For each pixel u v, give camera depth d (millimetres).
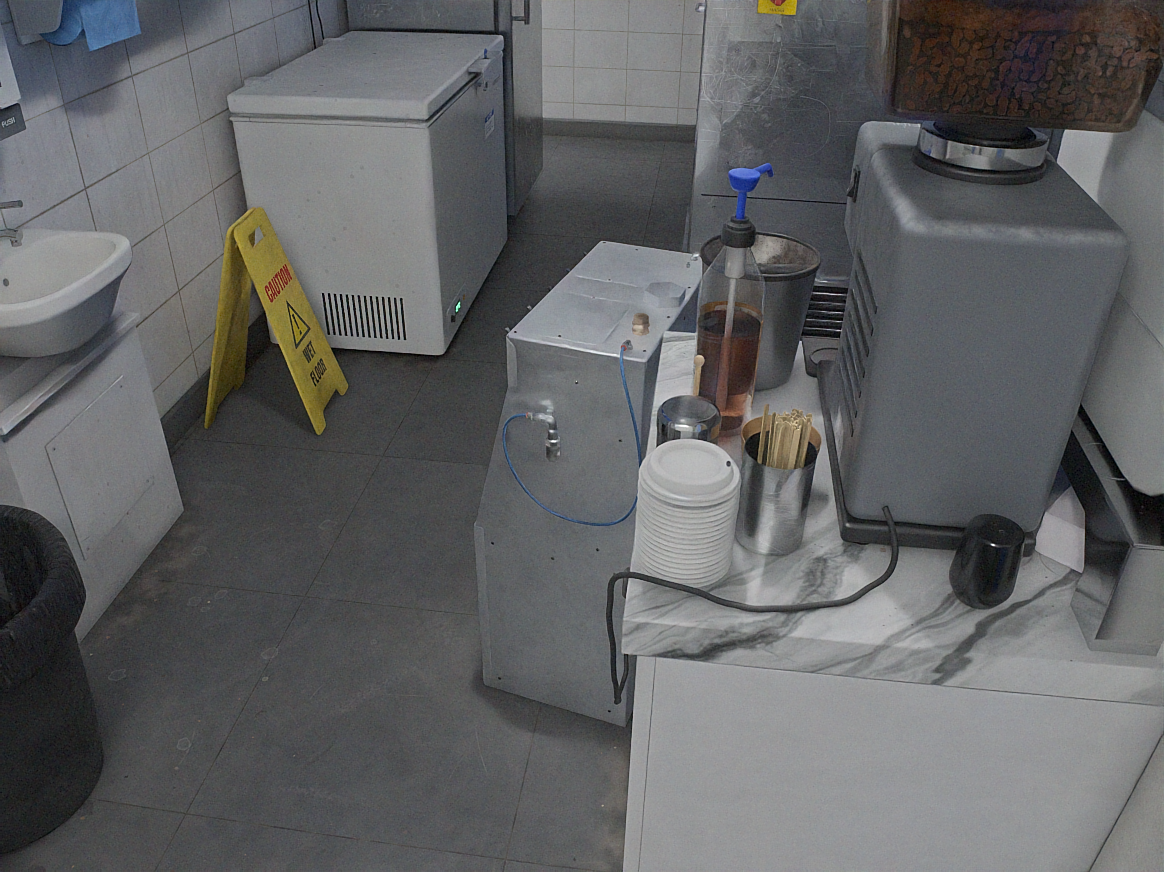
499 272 3844
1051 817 942
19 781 1568
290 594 2228
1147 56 760
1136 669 824
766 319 1157
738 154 2016
